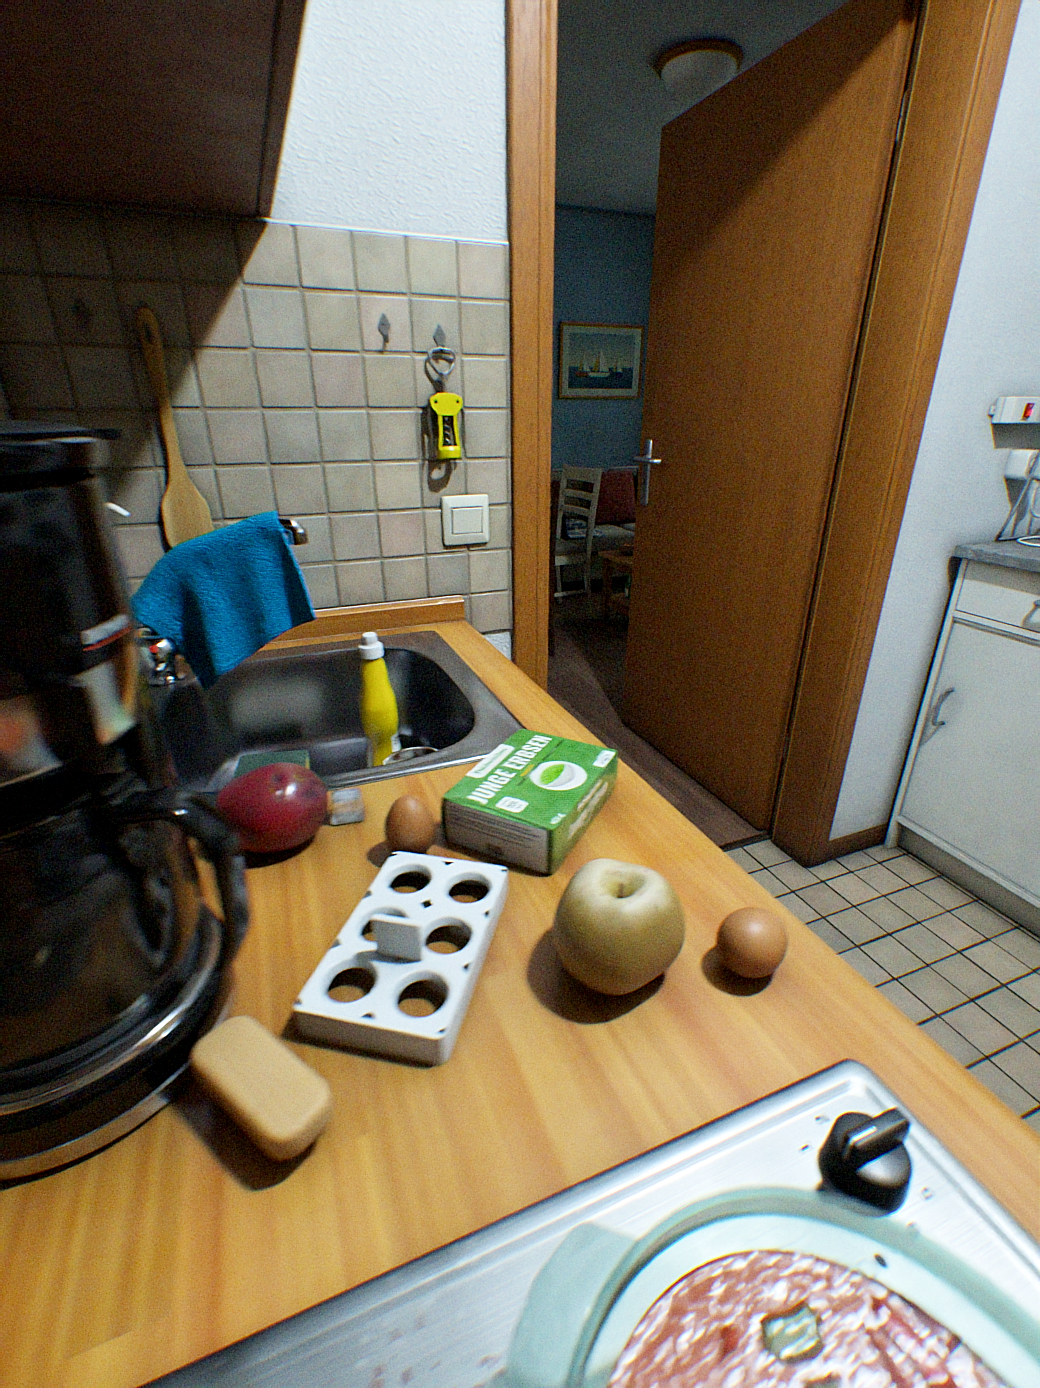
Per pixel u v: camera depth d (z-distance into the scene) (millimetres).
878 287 1370
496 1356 248
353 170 867
